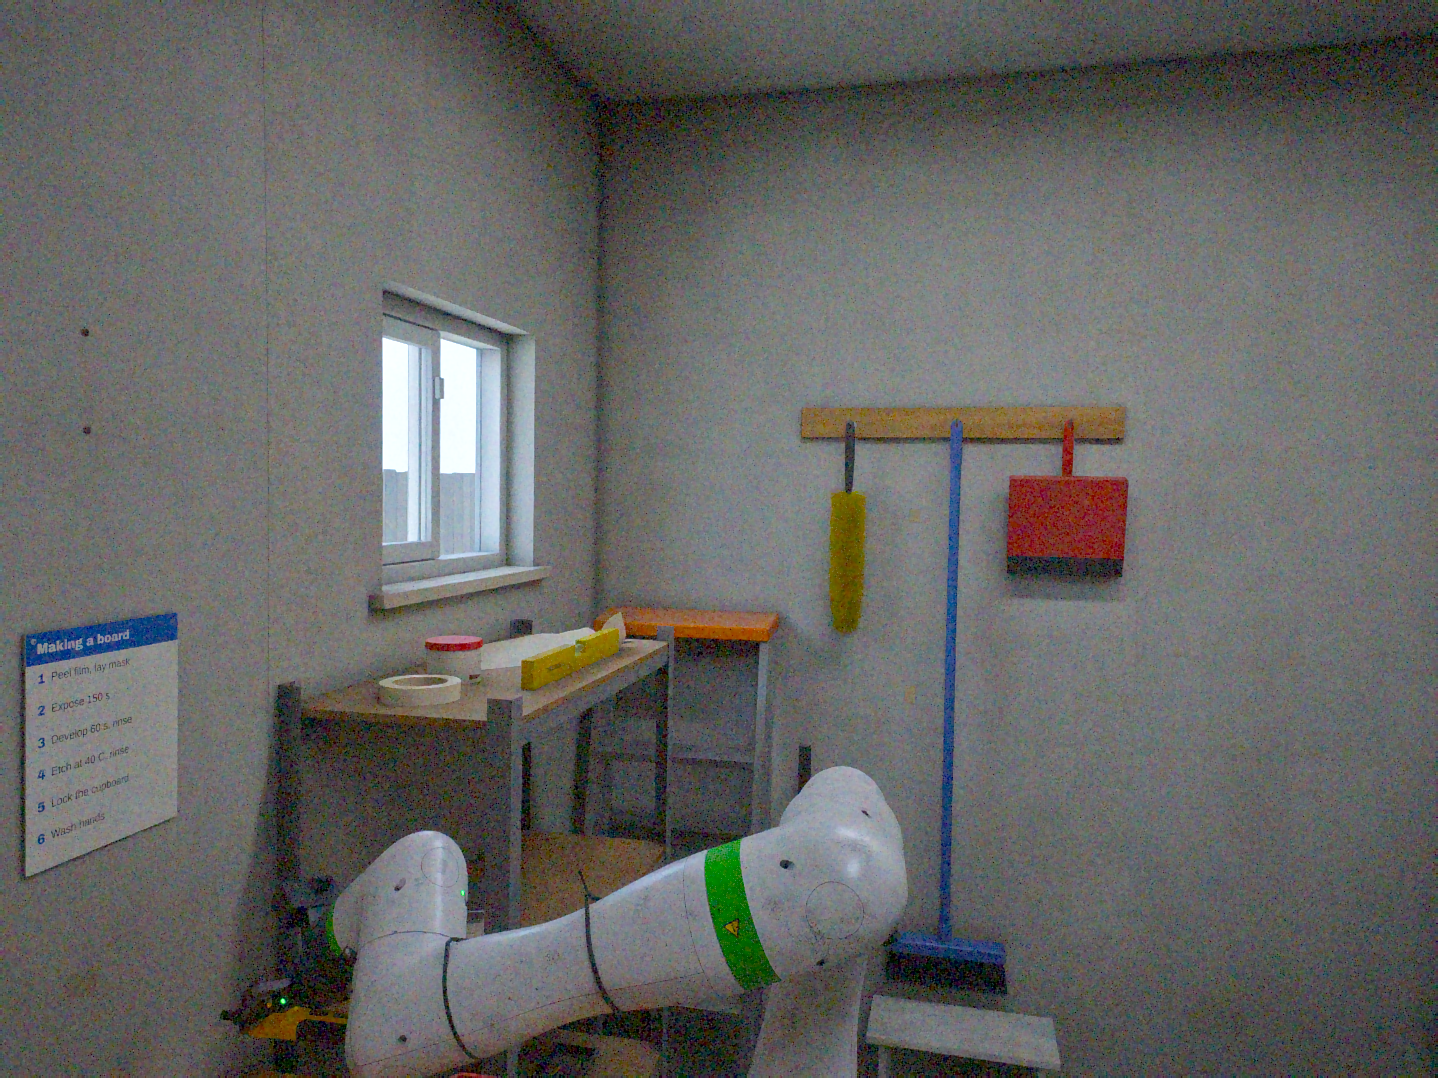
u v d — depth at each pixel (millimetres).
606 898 966
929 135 2426
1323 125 2243
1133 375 2345
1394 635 2249
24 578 1050
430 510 1967
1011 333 2401
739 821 2594
